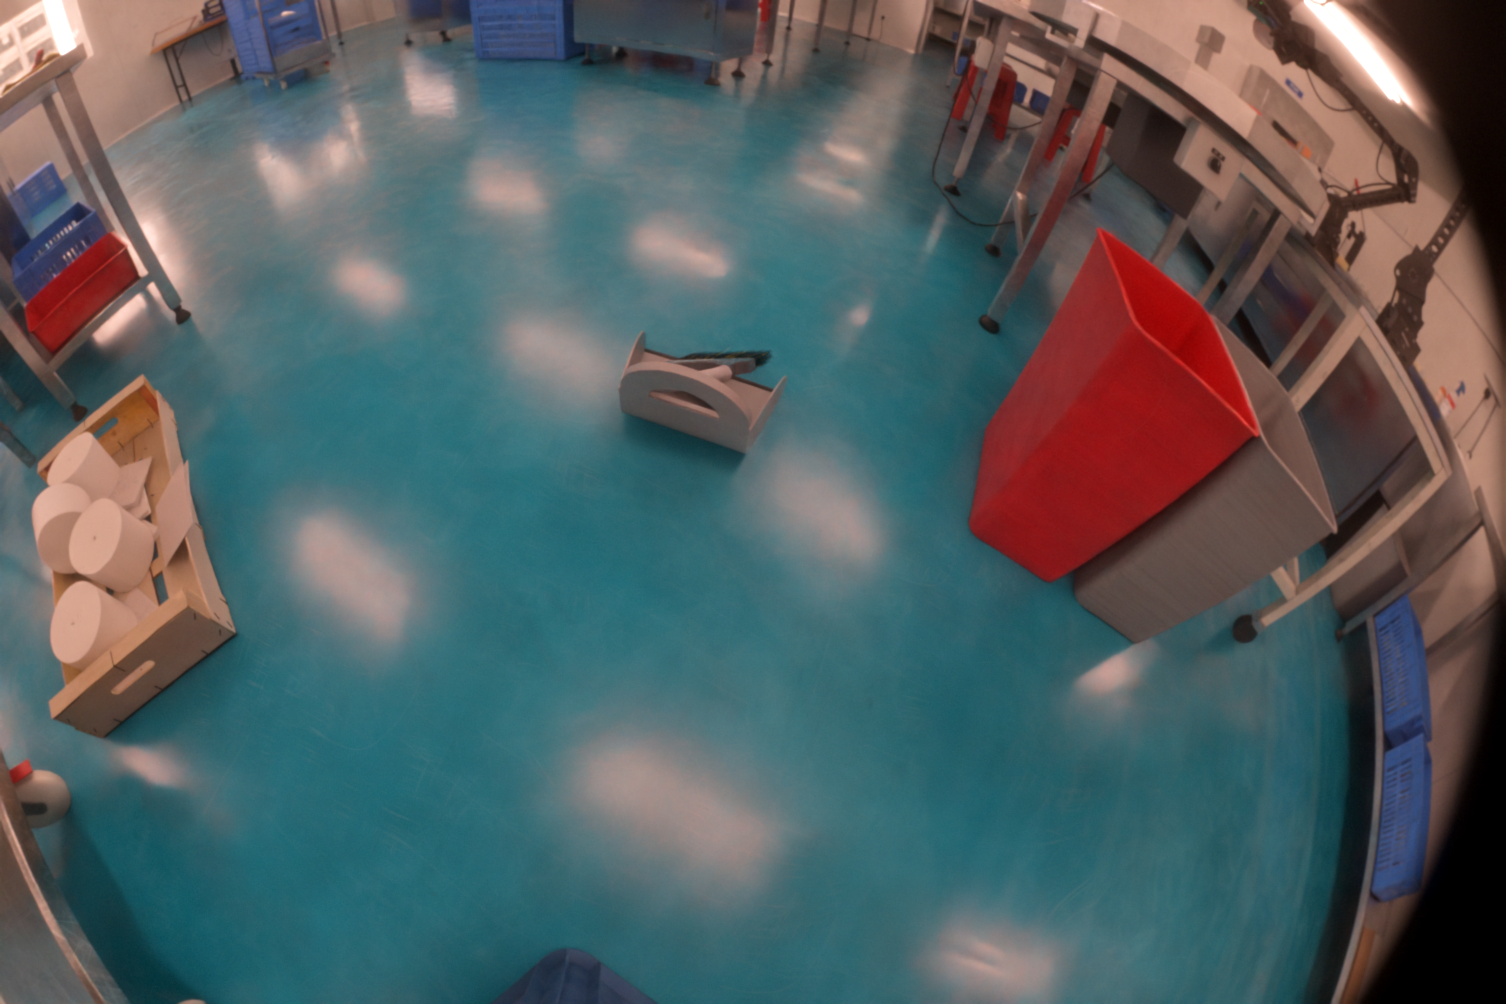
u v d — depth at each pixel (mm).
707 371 690
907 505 750
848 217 1263
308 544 723
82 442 691
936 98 2500
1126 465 443
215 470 803
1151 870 361
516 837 516
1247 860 271
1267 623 447
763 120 1722
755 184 1348
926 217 1316
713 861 496
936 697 584
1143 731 497
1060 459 516
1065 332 551
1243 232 579
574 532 734
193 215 1481
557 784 551
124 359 1012
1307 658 440
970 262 1182
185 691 586
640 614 668
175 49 3229
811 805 525
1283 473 250
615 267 1084
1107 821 434
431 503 762
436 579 695
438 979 412
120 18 2420
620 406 860
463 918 458
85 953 228
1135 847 395
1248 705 451
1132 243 1555
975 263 1183
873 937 421
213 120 2532
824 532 728
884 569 692
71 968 196
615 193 1290
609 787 549
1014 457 623
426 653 638
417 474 791
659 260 1100
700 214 1226
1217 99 253
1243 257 1213
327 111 2064
